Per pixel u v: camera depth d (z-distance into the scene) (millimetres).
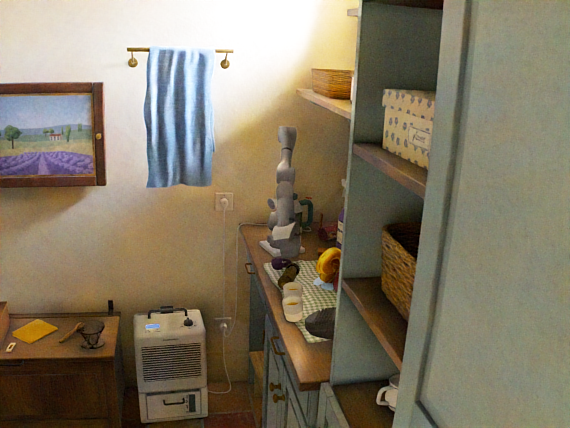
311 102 2415
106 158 2373
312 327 1546
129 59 2290
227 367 2844
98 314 2559
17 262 2451
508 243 613
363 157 1152
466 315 707
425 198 816
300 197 2643
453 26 712
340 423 1259
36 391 2244
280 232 1988
